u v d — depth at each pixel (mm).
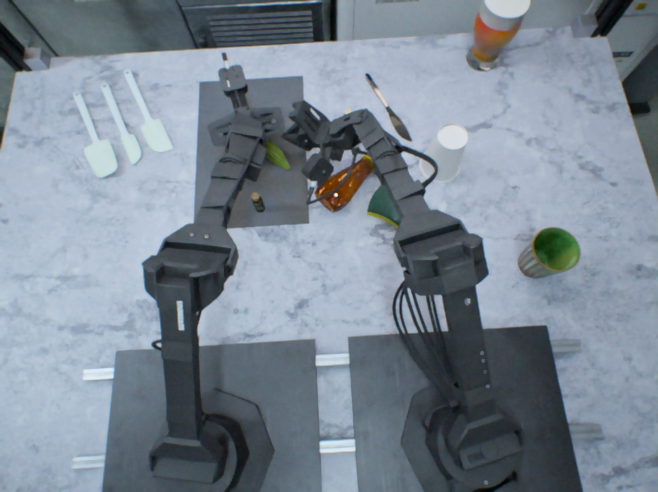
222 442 681
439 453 670
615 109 982
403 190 648
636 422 779
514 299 852
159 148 965
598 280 860
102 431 791
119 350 836
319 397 802
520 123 975
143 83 1029
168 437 598
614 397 793
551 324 835
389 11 1215
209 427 688
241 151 695
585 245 883
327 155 796
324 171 793
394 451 747
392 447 749
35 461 778
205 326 847
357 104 1000
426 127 977
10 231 917
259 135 717
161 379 792
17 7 1252
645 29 1325
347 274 874
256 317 850
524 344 799
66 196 940
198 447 594
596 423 780
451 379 627
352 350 801
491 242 889
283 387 783
